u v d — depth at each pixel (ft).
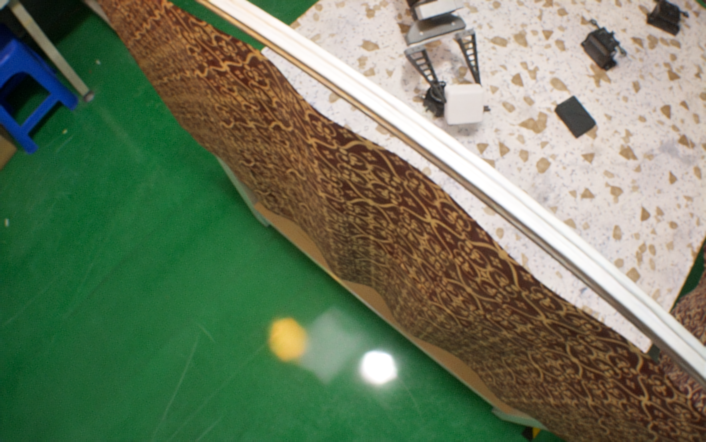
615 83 3.680
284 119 1.679
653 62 3.755
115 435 5.132
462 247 1.368
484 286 1.443
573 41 3.808
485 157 3.488
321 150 1.506
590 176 3.431
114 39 6.893
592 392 1.564
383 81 3.693
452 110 3.203
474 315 1.765
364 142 1.276
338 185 1.682
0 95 6.160
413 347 5.435
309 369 5.384
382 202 1.613
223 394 5.304
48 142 6.369
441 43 3.797
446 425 5.156
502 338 1.838
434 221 1.412
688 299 2.975
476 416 5.174
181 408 5.251
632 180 3.416
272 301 5.624
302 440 5.140
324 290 5.652
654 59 3.765
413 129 1.259
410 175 1.285
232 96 1.846
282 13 6.877
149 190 6.076
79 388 5.303
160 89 2.949
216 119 2.336
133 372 5.377
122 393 5.296
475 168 1.240
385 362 5.392
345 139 1.323
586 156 3.480
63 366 5.385
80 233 5.922
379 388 5.305
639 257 3.235
